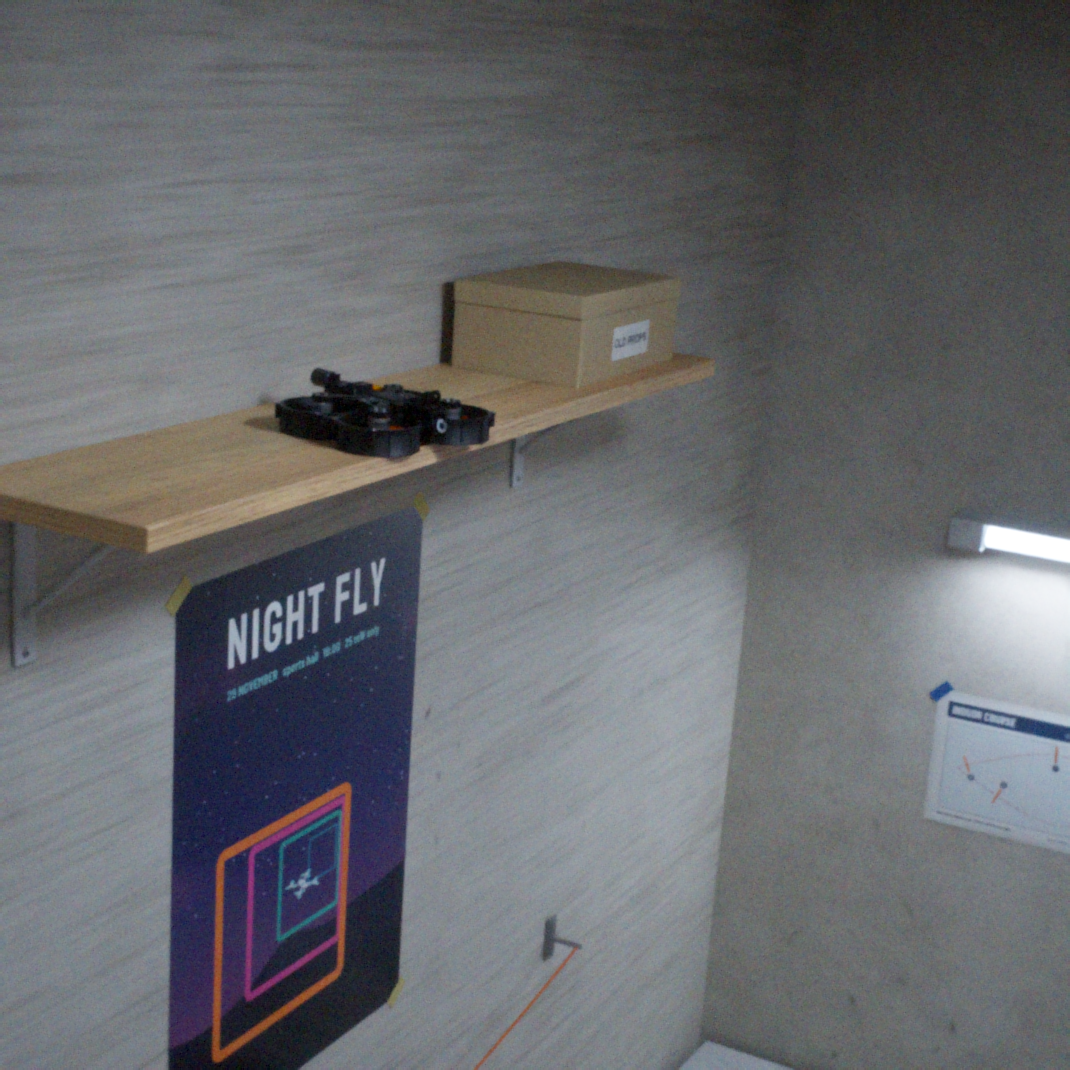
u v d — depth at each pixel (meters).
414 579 2.106
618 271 2.168
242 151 1.699
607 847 2.729
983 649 2.860
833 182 2.827
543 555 2.374
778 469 2.960
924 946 3.002
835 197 2.830
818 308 2.877
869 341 2.849
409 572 2.093
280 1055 2.048
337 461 1.593
